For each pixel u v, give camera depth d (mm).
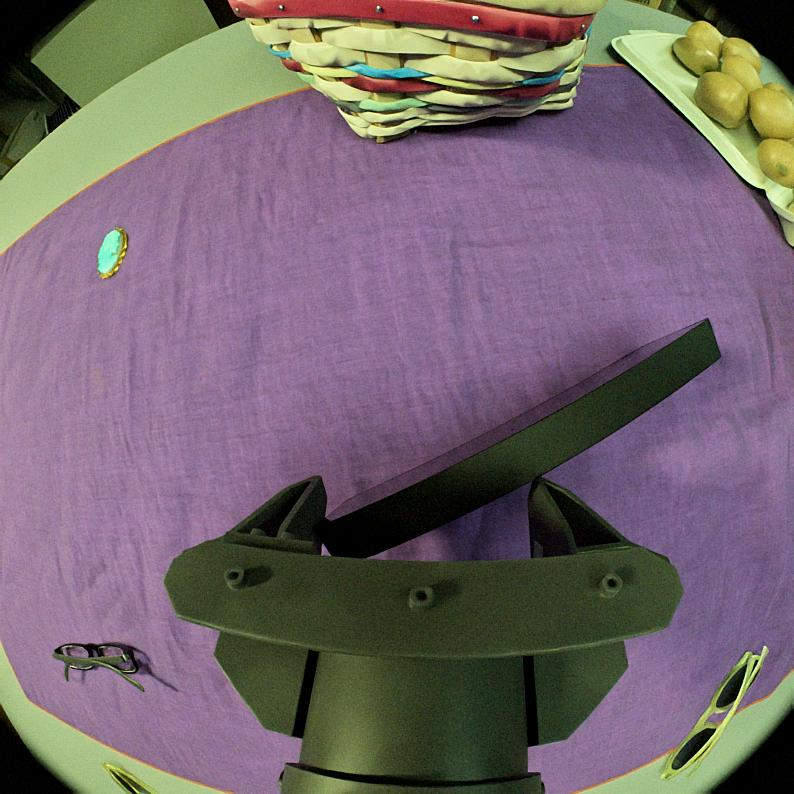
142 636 195
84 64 655
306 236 206
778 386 165
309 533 125
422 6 94
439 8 92
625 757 150
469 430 187
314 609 62
